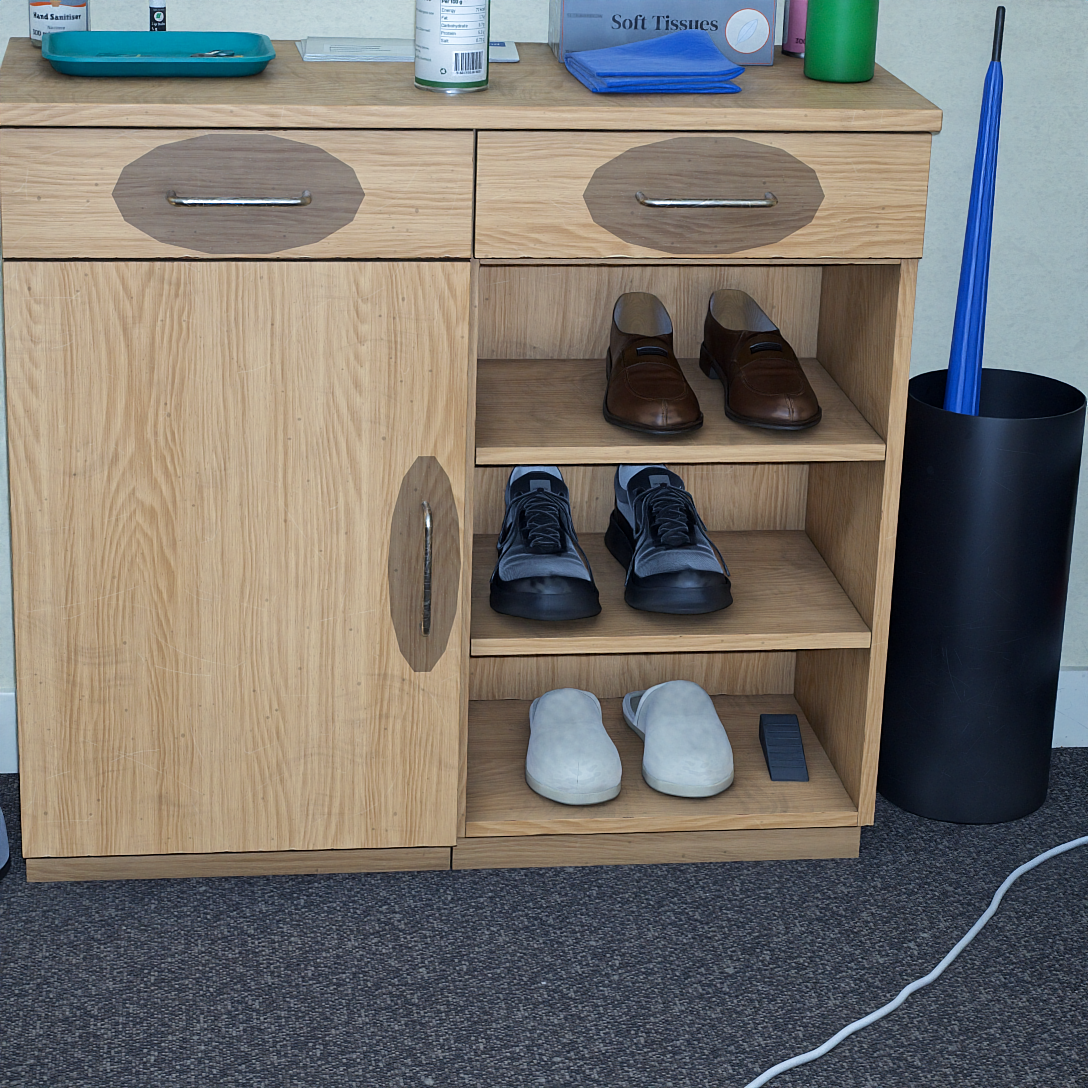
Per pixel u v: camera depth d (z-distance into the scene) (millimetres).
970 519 2994
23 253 2614
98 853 2833
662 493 2989
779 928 2862
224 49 2829
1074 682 3301
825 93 2737
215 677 2785
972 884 2972
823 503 3093
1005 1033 2671
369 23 2942
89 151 2590
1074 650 3302
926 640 3061
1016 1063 2617
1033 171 3094
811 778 3030
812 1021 2681
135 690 2778
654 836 2983
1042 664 3072
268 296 2660
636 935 2837
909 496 3043
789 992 2734
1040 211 3111
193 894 2891
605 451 2779
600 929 2847
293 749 2822
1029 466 2972
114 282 2635
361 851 2943
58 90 2621
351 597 2775
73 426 2678
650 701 3062
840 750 3030
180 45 2824
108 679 2770
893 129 2675
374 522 2751
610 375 2902
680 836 2987
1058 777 3244
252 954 2772
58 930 2807
